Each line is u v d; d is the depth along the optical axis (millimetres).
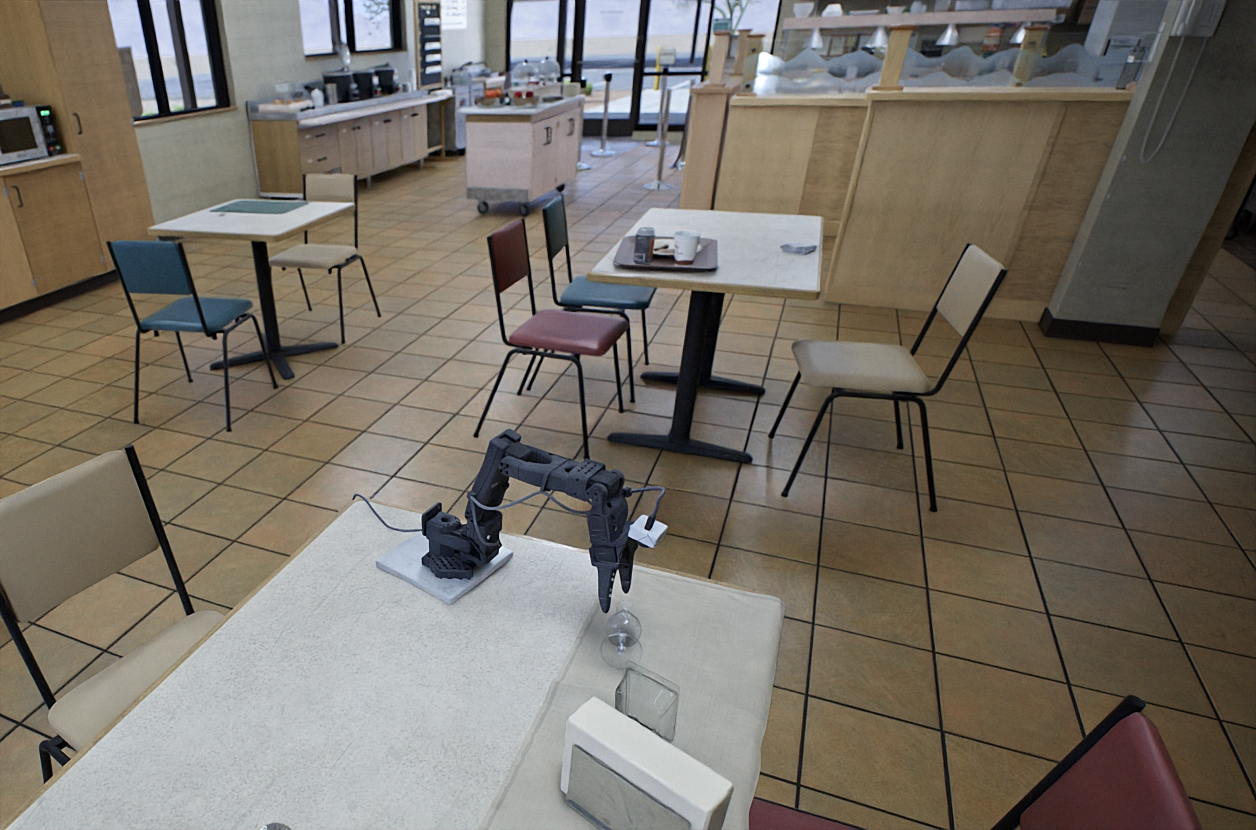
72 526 1440
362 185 8871
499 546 1177
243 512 2850
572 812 847
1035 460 2945
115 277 5720
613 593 1168
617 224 6636
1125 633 2120
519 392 3636
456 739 942
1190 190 3510
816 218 3257
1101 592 2271
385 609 1159
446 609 1153
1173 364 3676
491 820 843
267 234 3397
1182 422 3167
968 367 3733
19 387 4006
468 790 879
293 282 5472
